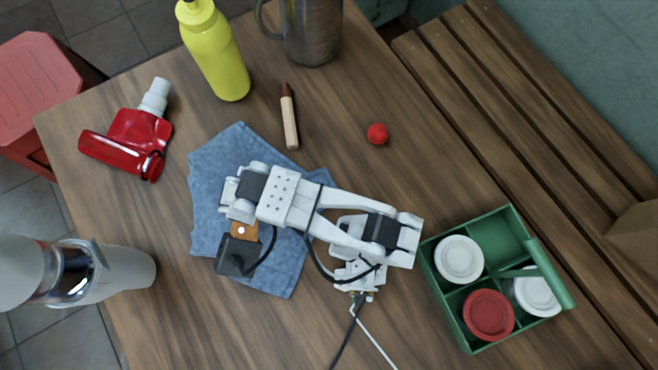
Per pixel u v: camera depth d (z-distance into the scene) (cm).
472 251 50.4
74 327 124.3
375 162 60.9
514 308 53.3
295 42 61.0
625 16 78.7
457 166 60.4
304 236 31.7
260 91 65.3
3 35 161.1
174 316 54.1
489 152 93.0
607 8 81.1
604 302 81.8
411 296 54.4
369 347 52.4
